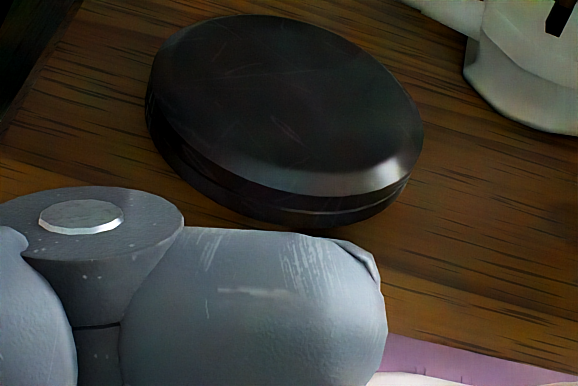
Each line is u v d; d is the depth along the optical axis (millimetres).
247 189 201
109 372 85
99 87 229
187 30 229
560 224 240
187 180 208
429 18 299
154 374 84
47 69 228
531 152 260
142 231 87
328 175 203
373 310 87
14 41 324
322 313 83
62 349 80
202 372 84
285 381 83
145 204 94
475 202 236
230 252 86
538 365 201
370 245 214
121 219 89
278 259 85
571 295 221
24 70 353
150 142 219
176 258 86
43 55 237
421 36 289
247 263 85
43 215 89
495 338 203
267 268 85
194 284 84
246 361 83
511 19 257
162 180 211
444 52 286
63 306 82
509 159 254
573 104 262
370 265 96
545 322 211
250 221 209
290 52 232
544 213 241
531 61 253
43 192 96
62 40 239
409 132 222
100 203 92
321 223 208
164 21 257
